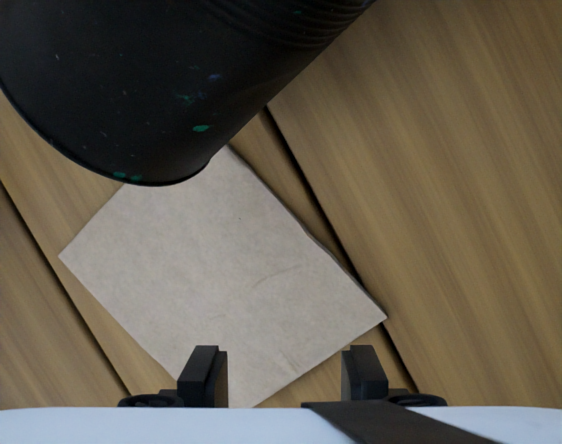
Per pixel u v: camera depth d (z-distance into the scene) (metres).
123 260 0.437
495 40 0.324
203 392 0.174
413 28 0.334
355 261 0.389
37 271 0.468
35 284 0.473
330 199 0.380
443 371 0.395
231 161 0.387
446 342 0.388
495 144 0.341
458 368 0.391
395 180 0.365
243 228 0.401
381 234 0.378
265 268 0.406
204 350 0.203
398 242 0.376
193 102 0.284
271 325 0.419
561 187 0.338
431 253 0.373
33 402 0.518
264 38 0.268
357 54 0.348
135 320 0.452
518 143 0.337
